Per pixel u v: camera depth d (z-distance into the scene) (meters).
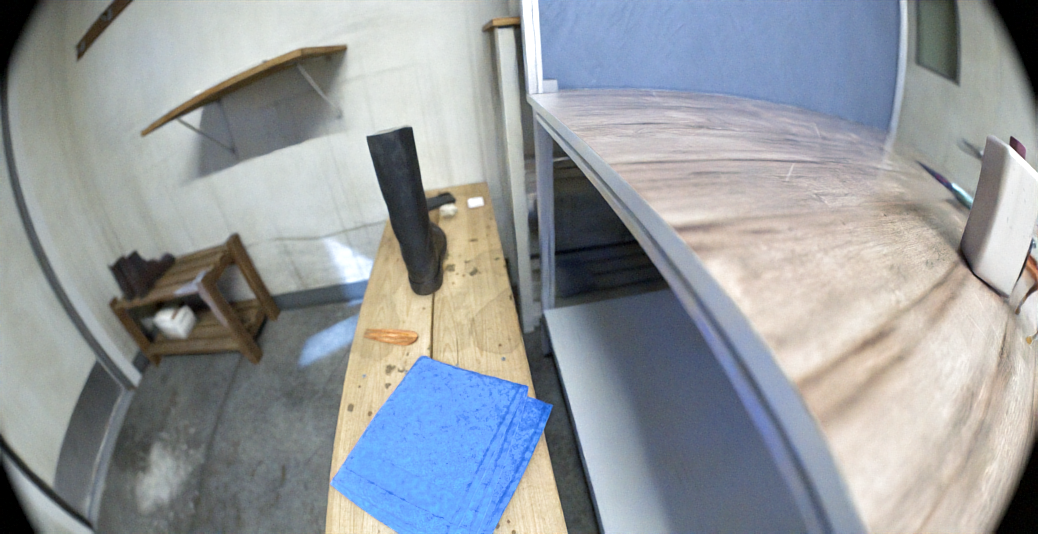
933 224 0.192
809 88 0.663
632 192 0.253
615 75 0.642
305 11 0.710
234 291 1.263
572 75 0.642
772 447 0.125
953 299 0.106
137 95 0.621
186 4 0.516
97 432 0.573
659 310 0.925
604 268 1.321
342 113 0.941
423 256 0.662
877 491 0.055
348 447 0.440
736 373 0.160
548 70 0.629
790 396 0.107
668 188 0.250
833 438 0.082
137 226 0.930
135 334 0.930
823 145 0.388
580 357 0.825
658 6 0.548
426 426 0.458
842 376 0.101
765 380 0.124
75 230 0.605
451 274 0.765
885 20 0.451
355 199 1.136
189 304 1.249
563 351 0.845
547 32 0.579
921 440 0.058
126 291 0.798
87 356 0.654
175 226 1.001
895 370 0.092
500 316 0.651
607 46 0.601
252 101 0.834
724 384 0.703
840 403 0.092
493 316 0.653
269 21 0.691
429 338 0.618
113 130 0.638
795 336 0.125
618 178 0.276
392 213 0.591
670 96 0.604
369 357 0.585
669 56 0.619
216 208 1.018
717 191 0.244
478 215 0.974
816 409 0.094
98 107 0.532
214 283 0.921
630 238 1.432
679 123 0.418
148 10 0.436
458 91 0.978
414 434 0.447
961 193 0.243
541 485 0.393
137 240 0.966
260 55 0.750
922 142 0.791
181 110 0.510
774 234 0.192
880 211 0.215
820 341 0.119
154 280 0.901
